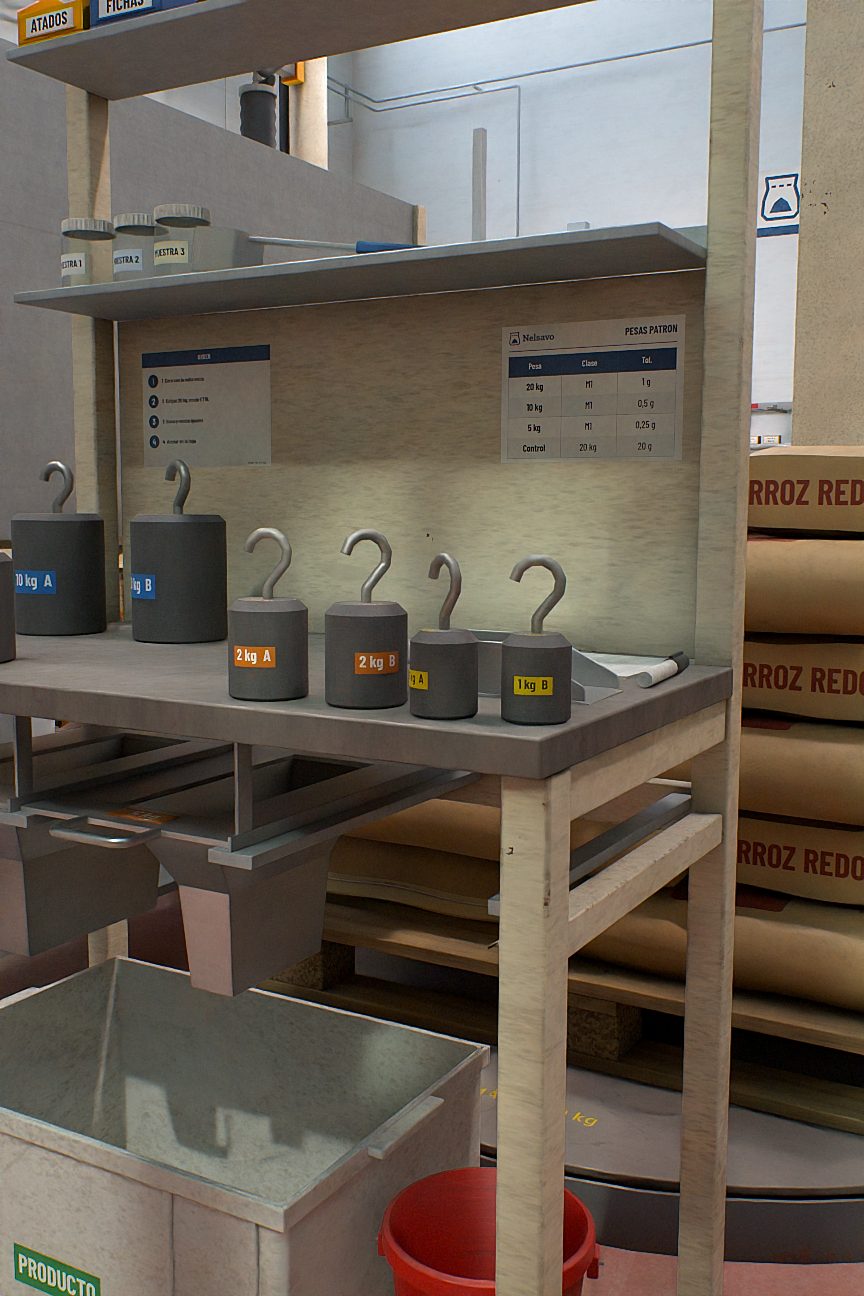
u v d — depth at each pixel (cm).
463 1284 108.7
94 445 164.8
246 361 156.6
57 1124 161.6
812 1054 192.6
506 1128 92.8
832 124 304.7
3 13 722.8
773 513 175.1
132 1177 117.8
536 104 949.6
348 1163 117.7
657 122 904.9
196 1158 165.8
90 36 141.7
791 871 178.6
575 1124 170.4
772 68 861.7
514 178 964.1
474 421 141.6
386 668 97.6
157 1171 116.1
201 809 132.3
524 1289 93.3
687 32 888.2
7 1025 153.4
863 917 172.9
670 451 130.6
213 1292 114.7
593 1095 178.8
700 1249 132.6
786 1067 188.0
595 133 928.7
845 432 310.0
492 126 969.2
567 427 136.0
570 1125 170.1
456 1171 126.8
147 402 165.2
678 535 131.1
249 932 127.7
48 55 146.7
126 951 175.3
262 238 139.3
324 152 631.7
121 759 143.5
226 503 160.3
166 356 162.9
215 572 144.4
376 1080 149.9
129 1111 171.2
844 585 163.5
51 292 148.3
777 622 170.5
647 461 132.0
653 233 111.6
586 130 931.9
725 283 121.8
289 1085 156.7
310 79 623.1
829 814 168.7
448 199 993.8
